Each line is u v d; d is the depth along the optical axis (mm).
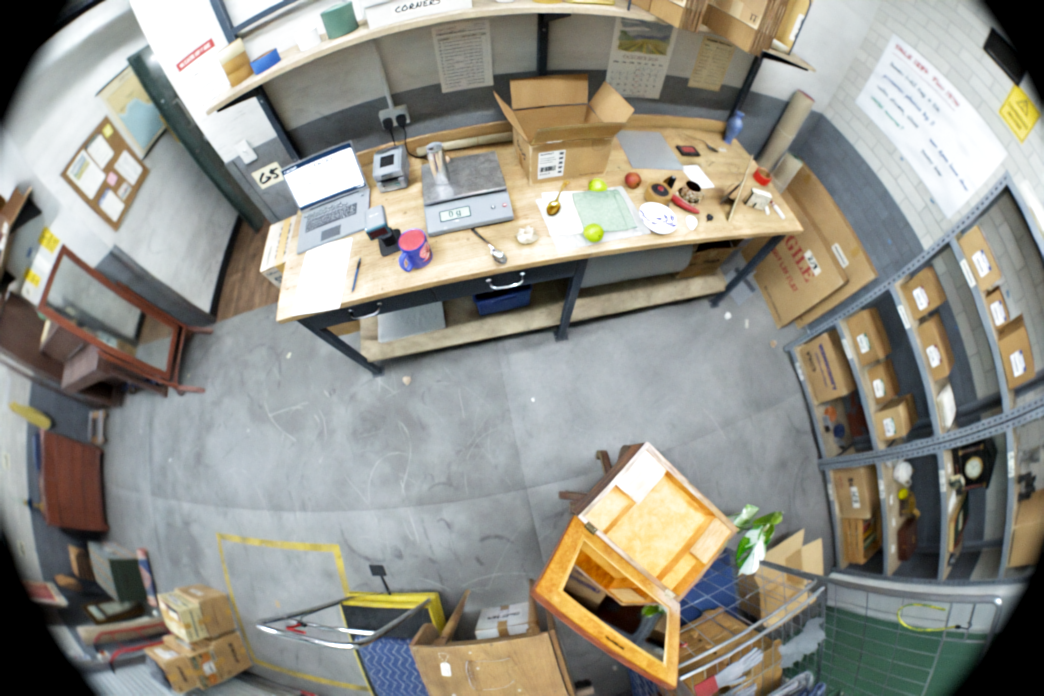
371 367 1668
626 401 1746
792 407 1693
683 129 1380
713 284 1818
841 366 1387
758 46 525
